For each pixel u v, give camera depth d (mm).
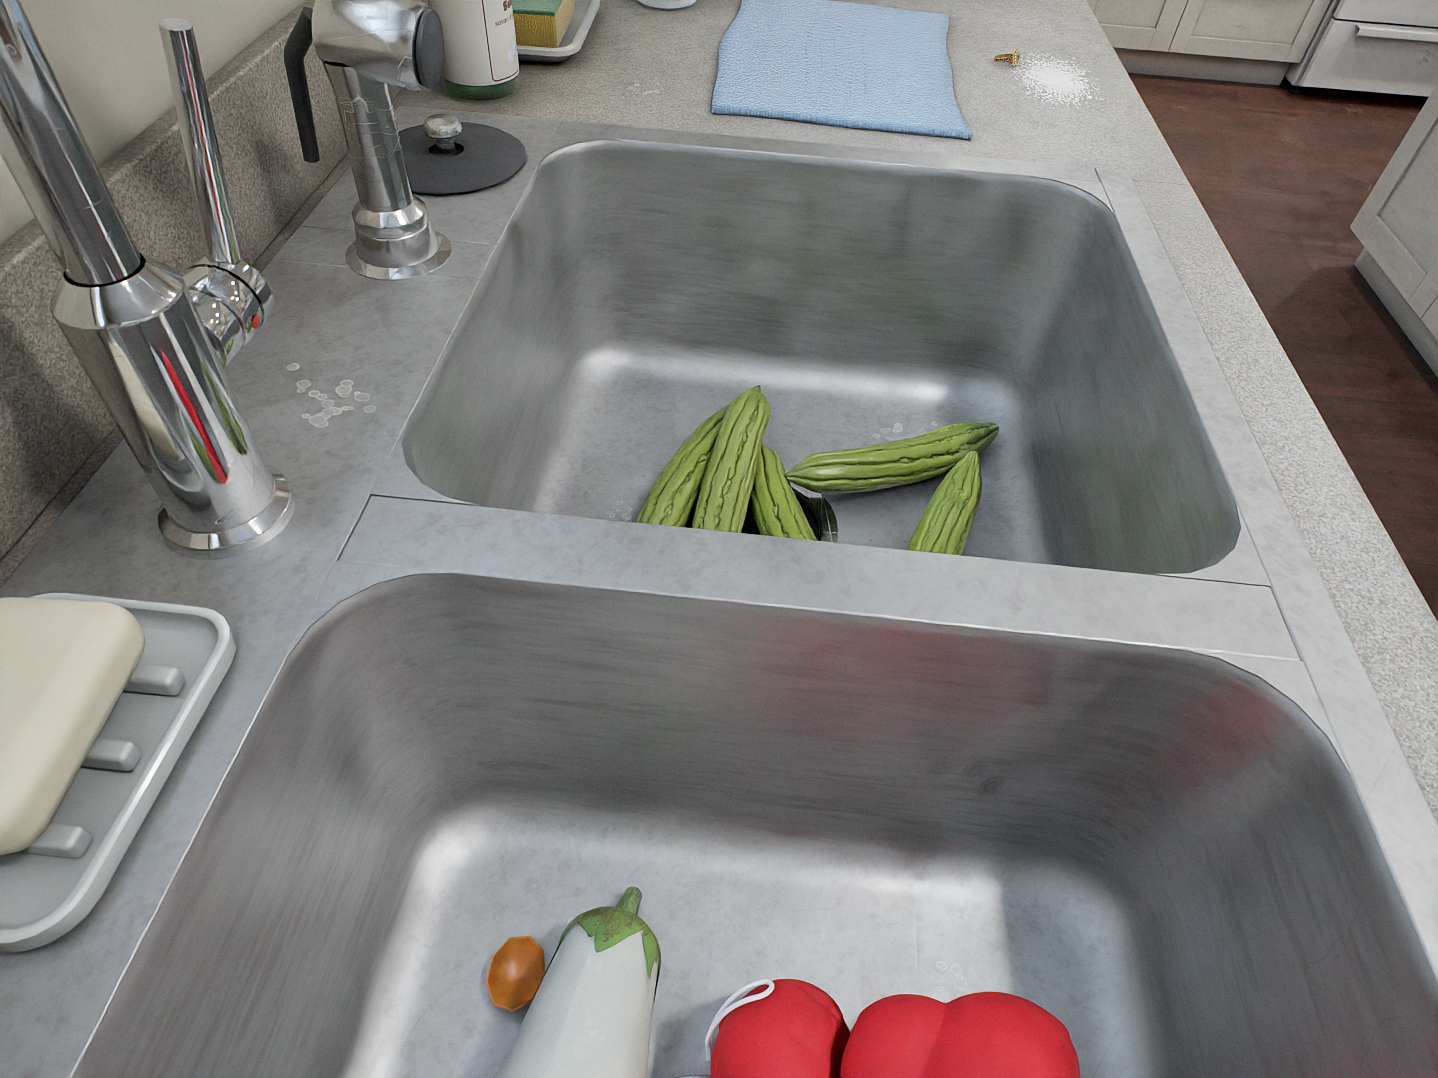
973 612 373
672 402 756
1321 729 342
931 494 696
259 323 371
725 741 442
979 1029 345
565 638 395
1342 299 2310
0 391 361
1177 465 480
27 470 379
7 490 369
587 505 670
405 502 400
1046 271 684
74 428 402
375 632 379
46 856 283
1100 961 460
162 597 359
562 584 373
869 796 467
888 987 452
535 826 494
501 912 467
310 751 361
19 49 248
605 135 662
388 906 448
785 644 383
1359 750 336
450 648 405
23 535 381
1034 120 724
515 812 497
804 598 374
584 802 492
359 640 376
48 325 382
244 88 502
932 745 427
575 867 485
